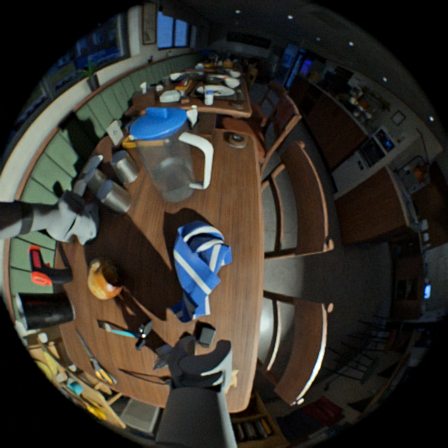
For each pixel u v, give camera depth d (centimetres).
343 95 95.7
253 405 46.1
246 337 23.9
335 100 97.0
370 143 76.7
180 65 111.6
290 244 112.0
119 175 27.5
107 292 18.4
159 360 15.6
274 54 189.5
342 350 78.9
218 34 127.6
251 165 38.5
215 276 26.1
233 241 30.6
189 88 56.1
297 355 24.0
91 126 41.7
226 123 85.2
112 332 18.1
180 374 7.6
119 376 12.1
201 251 28.1
